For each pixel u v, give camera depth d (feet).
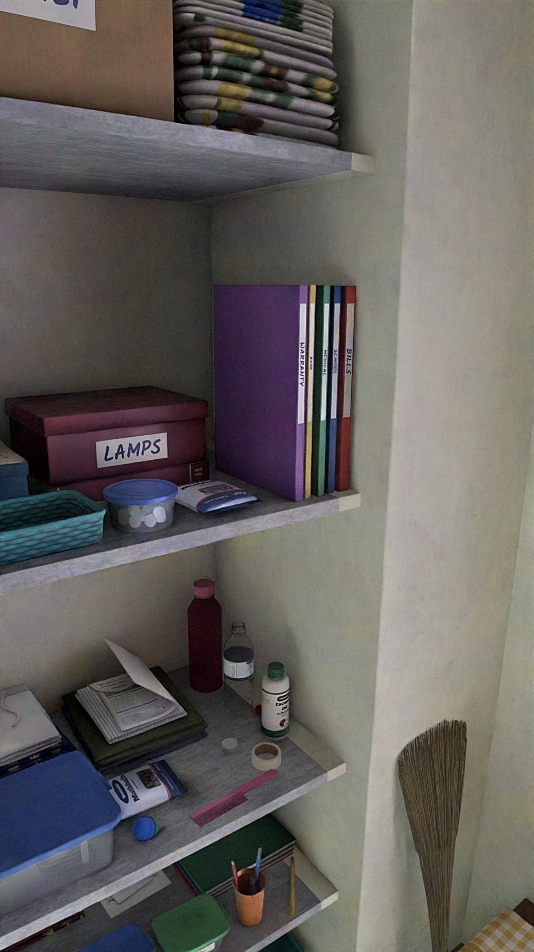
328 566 4.121
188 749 4.392
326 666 4.303
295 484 3.573
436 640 4.185
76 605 4.680
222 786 4.060
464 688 4.528
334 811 4.491
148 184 3.711
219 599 5.365
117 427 3.562
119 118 2.496
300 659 4.539
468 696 4.586
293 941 5.087
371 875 4.407
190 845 3.625
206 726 4.476
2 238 3.834
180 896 4.542
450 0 3.048
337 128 3.308
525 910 4.614
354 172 3.274
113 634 4.917
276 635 4.743
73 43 2.408
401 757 4.224
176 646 5.290
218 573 5.308
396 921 4.775
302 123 3.145
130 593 4.923
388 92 3.139
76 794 3.512
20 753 3.819
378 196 3.305
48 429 3.339
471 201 3.447
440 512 3.897
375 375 3.528
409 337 3.403
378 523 3.690
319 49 3.122
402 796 4.391
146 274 4.420
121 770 4.182
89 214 4.101
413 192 3.189
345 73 3.345
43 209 3.932
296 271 3.926
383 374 3.478
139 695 4.603
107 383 4.438
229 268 4.500
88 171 3.284
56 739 3.955
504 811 4.958
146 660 5.148
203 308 4.734
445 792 4.457
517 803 4.843
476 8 3.158
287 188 3.829
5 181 3.556
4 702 4.231
